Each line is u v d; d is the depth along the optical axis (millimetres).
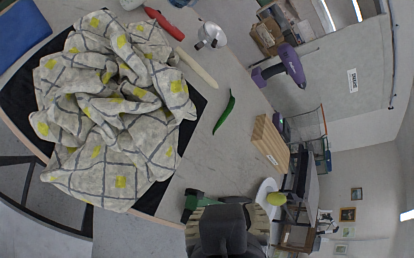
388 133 1355
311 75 1477
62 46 157
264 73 462
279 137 555
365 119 1515
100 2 212
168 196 246
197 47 352
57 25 147
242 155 426
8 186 252
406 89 729
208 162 331
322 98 1630
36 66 123
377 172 1412
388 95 960
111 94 171
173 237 914
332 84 1408
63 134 134
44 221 114
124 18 253
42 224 102
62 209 484
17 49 87
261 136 450
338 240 1286
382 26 553
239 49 2379
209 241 52
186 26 387
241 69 545
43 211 386
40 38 123
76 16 174
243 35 2723
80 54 154
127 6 236
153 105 189
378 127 1437
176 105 206
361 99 1291
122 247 643
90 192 156
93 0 199
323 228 1678
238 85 498
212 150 348
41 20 112
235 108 453
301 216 2186
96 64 172
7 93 82
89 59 162
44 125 110
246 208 135
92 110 152
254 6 4708
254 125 510
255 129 492
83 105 149
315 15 3505
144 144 200
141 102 196
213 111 381
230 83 466
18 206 84
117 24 197
